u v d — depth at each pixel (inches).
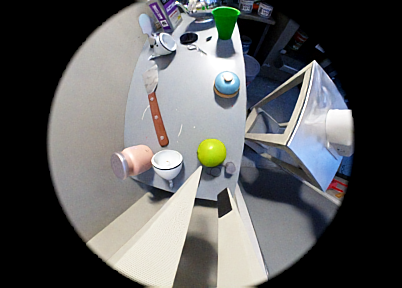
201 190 10.64
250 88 38.99
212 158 7.35
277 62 20.54
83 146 5.68
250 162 42.72
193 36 8.26
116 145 10.98
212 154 7.31
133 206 13.09
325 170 5.77
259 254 5.27
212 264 5.23
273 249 5.41
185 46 9.11
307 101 5.94
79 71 3.12
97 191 6.95
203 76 9.27
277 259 3.72
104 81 6.82
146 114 11.00
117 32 4.58
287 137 7.69
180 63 9.53
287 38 10.01
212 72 9.03
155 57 10.03
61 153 2.94
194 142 10.19
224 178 9.99
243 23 19.73
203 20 7.55
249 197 19.63
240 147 9.38
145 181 12.19
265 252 5.44
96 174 7.29
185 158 10.56
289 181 24.51
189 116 10.01
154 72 10.04
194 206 16.80
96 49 3.62
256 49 21.69
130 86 11.25
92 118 6.59
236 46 7.96
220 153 7.53
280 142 8.59
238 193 20.93
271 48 16.99
